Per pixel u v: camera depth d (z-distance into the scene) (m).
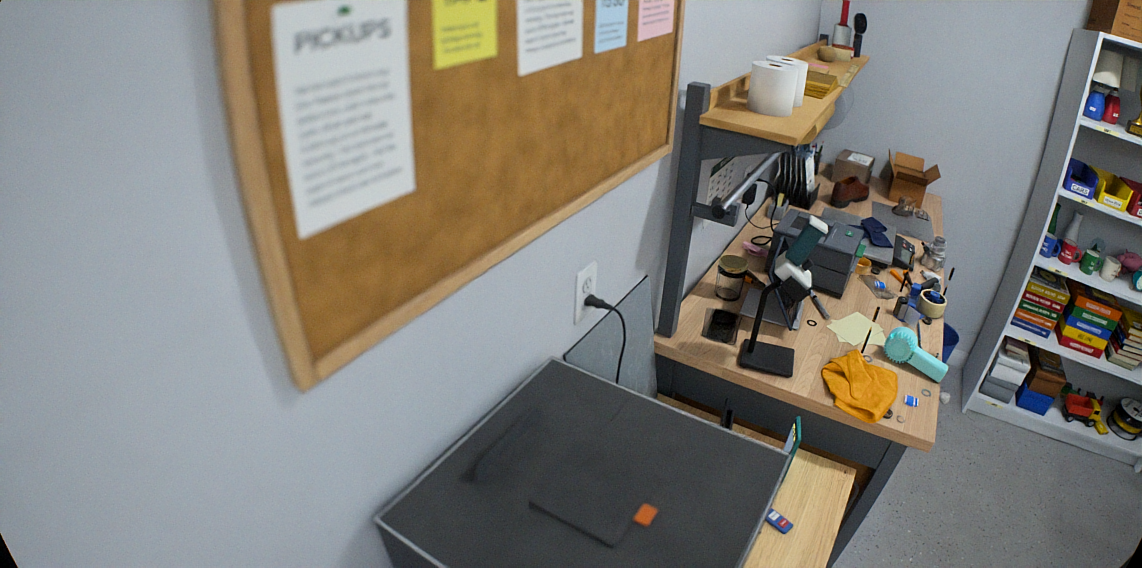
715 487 0.741
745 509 0.707
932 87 2.268
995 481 2.008
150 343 0.394
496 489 0.735
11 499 0.283
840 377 1.311
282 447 0.556
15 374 0.281
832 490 1.210
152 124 0.347
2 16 0.217
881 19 2.268
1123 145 1.755
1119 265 1.748
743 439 0.818
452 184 0.654
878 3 2.240
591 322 1.156
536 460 0.782
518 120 0.722
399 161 0.571
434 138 0.605
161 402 0.414
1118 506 1.735
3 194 0.252
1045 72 1.887
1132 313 1.877
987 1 1.920
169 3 0.321
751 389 1.404
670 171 1.278
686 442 0.815
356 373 0.629
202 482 0.468
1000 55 1.995
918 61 2.254
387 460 0.722
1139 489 1.789
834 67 1.901
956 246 2.506
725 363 1.388
